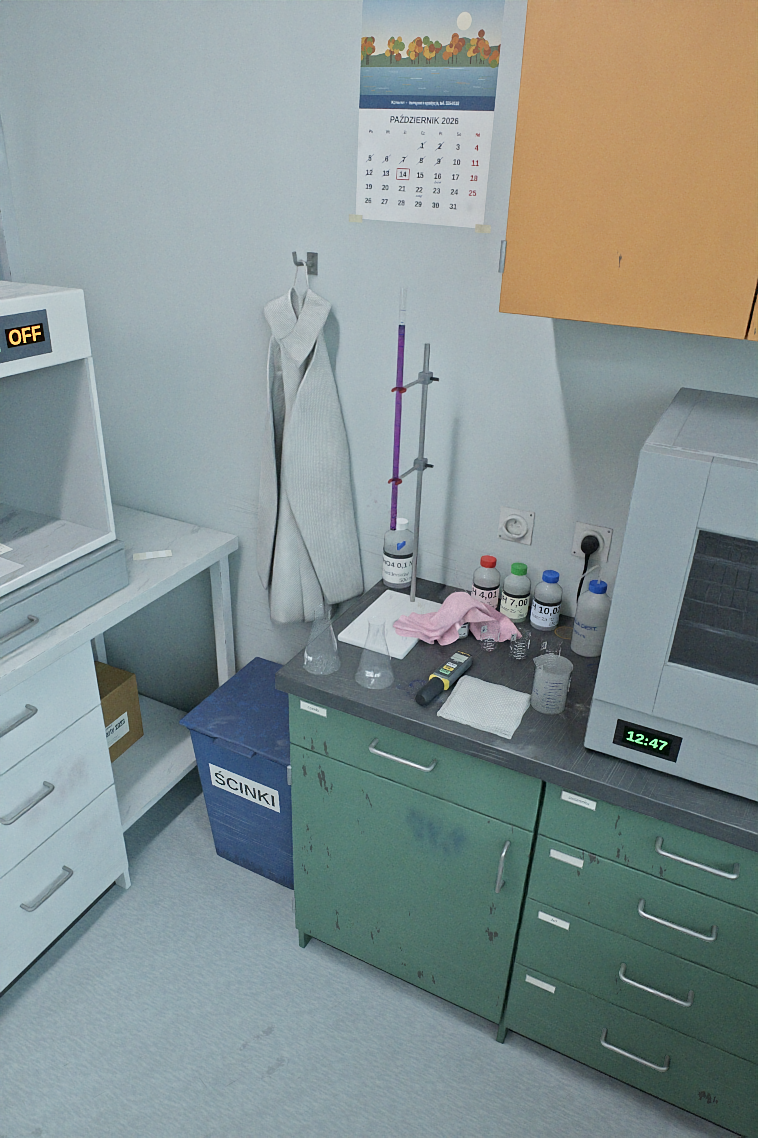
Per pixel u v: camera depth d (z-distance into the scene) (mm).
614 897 1451
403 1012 1876
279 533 1965
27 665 1599
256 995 1902
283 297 1769
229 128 1746
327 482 1906
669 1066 1564
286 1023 1840
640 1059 1546
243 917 2106
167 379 2120
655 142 1113
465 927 1674
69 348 1587
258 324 1919
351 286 1766
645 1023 1546
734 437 1194
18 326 1465
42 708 1699
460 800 1531
